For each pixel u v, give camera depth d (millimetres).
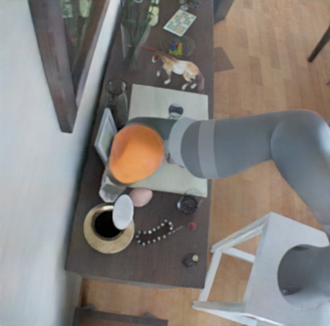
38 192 633
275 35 2642
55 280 915
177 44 1341
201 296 1571
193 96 1229
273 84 2386
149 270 951
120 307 1639
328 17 2900
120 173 787
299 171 550
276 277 1013
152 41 1335
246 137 654
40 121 578
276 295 987
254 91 2333
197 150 668
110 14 1217
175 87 1241
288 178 576
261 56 2502
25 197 552
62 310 1099
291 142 561
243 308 996
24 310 605
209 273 1625
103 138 967
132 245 978
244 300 1008
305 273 891
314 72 2507
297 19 2796
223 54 2460
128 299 1661
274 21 2729
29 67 470
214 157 655
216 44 2500
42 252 722
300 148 545
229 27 2609
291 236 1079
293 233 1084
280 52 2554
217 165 661
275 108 2288
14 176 482
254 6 2789
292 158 554
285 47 2590
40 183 640
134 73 1252
